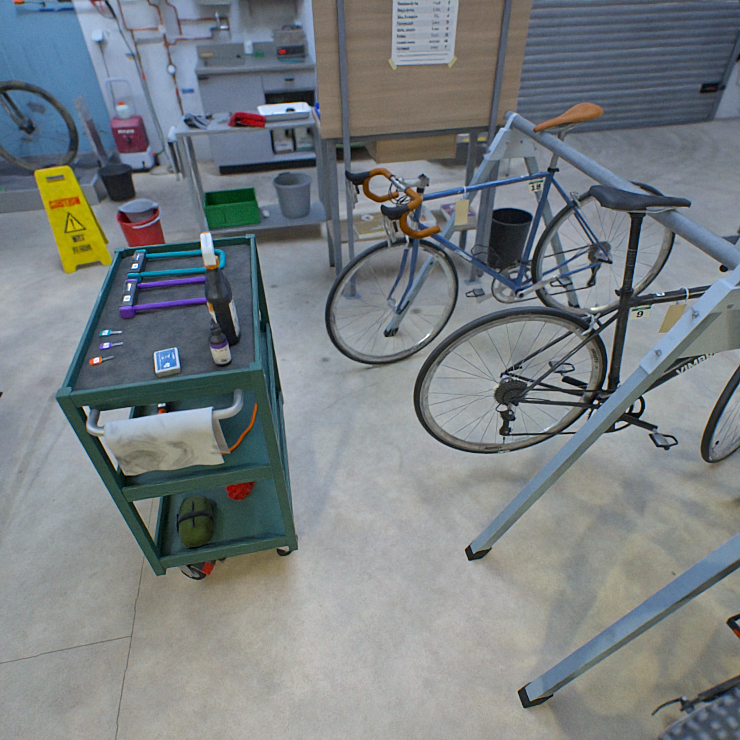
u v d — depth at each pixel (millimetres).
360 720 1404
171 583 1718
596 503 1927
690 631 1567
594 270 2456
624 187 1540
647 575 1707
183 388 1163
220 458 1186
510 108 2579
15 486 2042
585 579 1700
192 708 1434
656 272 2446
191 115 3099
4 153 4351
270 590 1692
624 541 1804
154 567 1568
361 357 2489
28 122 4303
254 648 1554
